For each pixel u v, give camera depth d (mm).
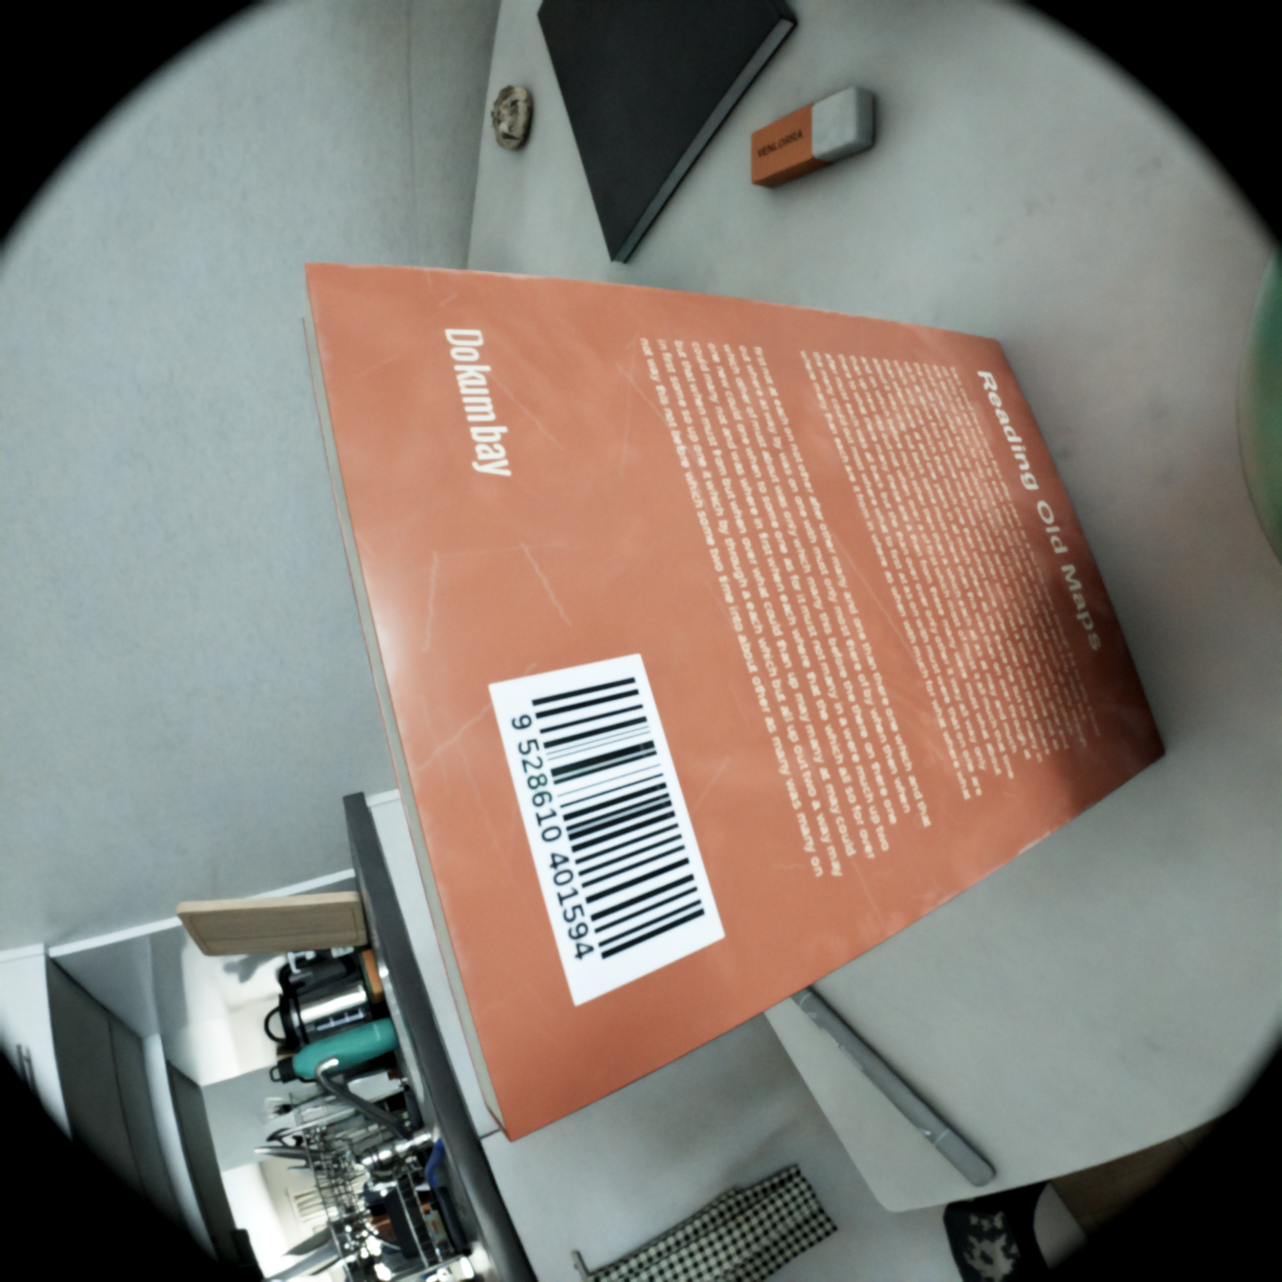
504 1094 87
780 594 134
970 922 262
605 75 355
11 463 564
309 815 1183
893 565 152
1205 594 172
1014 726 156
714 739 118
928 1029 289
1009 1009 250
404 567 102
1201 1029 183
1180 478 172
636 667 115
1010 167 192
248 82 456
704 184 319
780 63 260
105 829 960
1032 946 238
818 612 138
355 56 481
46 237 454
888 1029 312
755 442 144
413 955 1057
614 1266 756
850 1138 350
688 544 127
